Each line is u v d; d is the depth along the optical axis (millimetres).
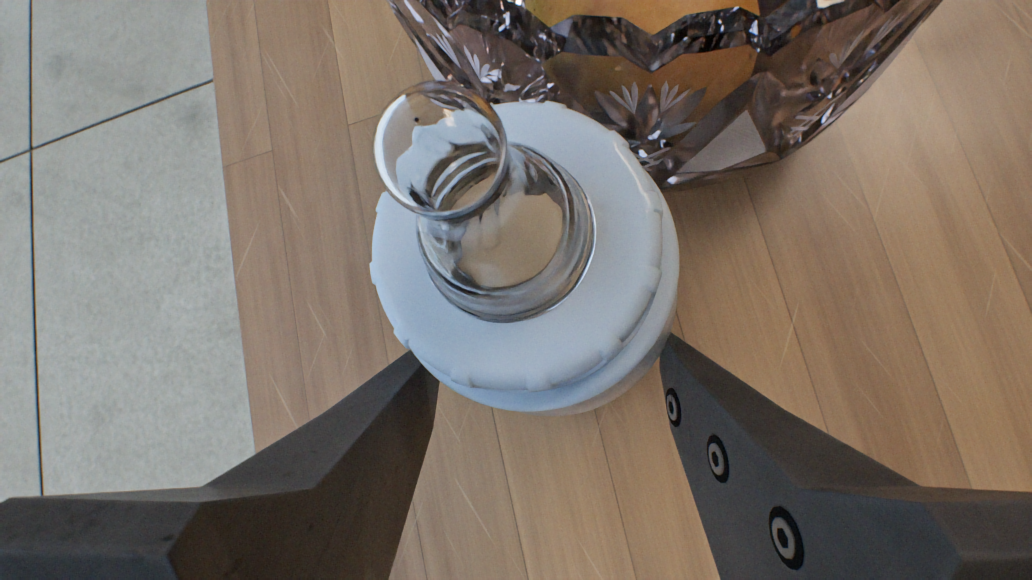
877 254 206
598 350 77
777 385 205
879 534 55
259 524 61
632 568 204
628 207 79
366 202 251
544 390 86
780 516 74
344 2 273
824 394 201
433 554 218
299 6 278
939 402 194
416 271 84
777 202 216
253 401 245
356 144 257
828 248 210
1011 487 185
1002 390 190
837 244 209
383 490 95
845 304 205
